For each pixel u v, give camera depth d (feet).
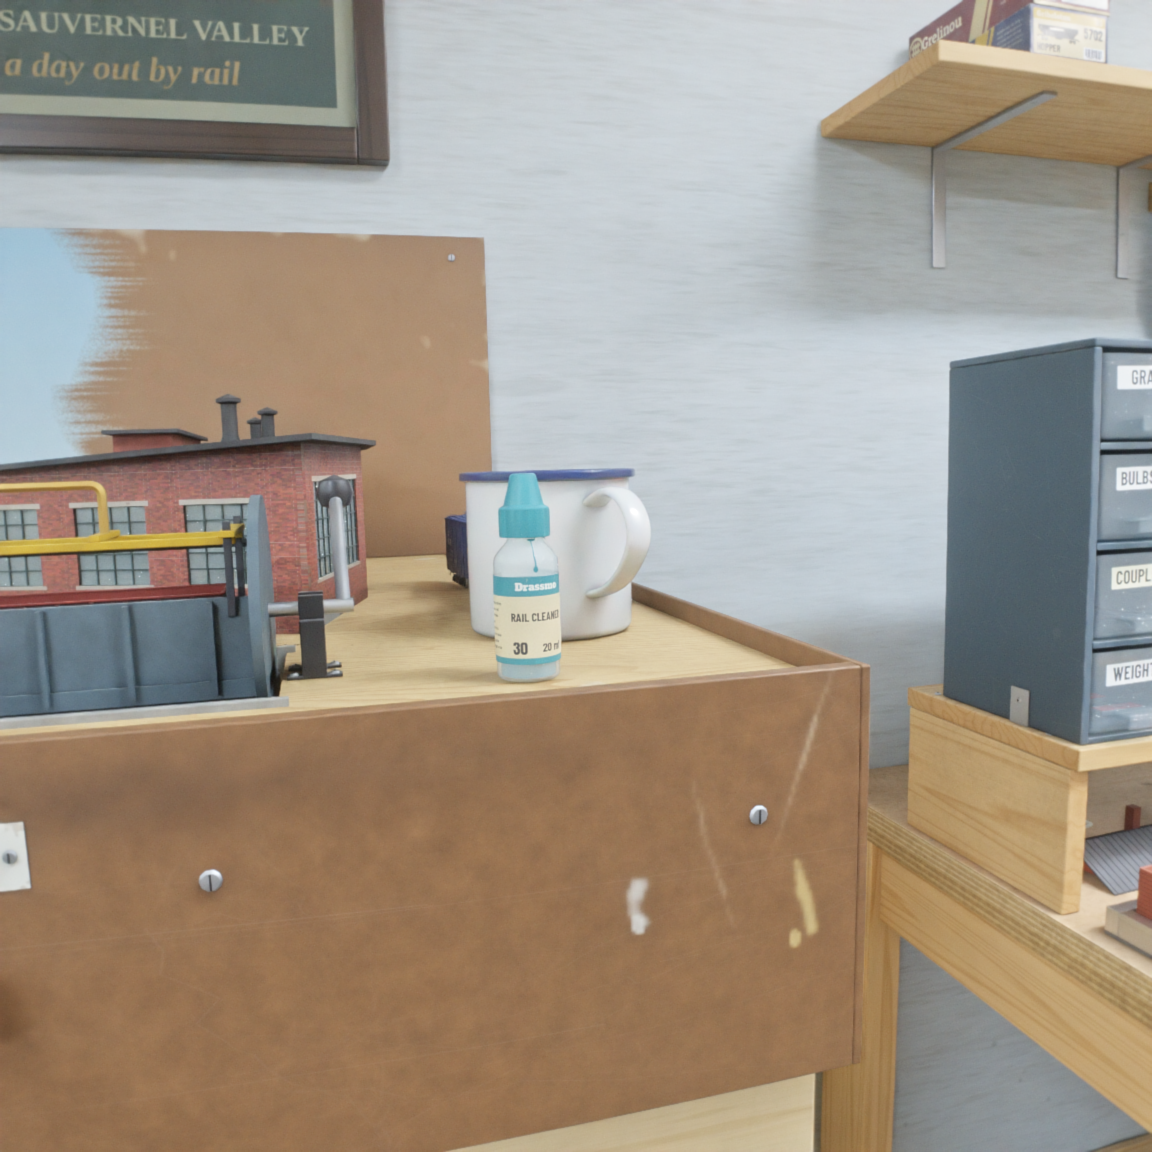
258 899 0.923
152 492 1.573
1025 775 2.405
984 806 2.568
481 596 1.477
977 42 2.847
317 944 0.944
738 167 3.106
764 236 3.156
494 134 2.888
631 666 1.257
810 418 3.272
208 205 2.697
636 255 3.047
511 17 2.862
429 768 0.955
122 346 2.649
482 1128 1.013
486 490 1.439
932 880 2.777
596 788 1.005
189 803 0.896
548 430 3.034
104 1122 0.906
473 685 1.171
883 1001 3.206
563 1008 1.023
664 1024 1.058
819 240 3.210
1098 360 2.139
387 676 1.234
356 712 0.930
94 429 2.653
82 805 0.871
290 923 0.934
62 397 2.622
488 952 0.993
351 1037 0.963
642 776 1.017
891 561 3.418
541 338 2.996
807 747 1.067
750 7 3.058
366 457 2.861
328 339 2.795
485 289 2.900
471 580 1.508
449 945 0.981
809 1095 1.185
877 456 3.357
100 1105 0.903
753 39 3.072
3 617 1.090
